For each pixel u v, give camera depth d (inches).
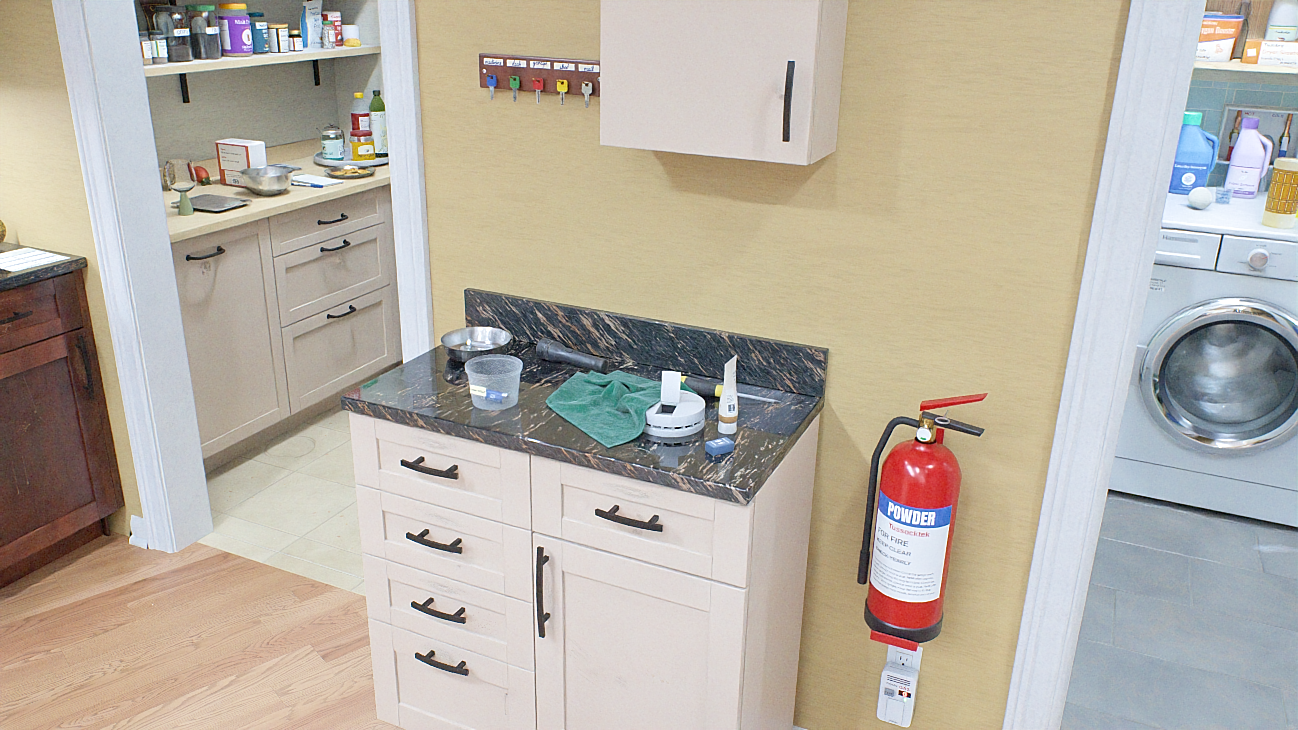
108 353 118.19
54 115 109.32
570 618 78.40
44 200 114.38
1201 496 138.11
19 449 112.31
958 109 70.83
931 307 76.03
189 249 130.79
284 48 157.16
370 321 166.23
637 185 83.00
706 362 84.58
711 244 81.90
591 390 80.74
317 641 109.16
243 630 110.67
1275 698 103.70
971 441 78.01
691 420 74.06
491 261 91.44
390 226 166.33
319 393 157.59
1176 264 130.10
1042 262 71.71
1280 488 133.68
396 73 88.72
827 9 67.35
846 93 73.69
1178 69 64.26
